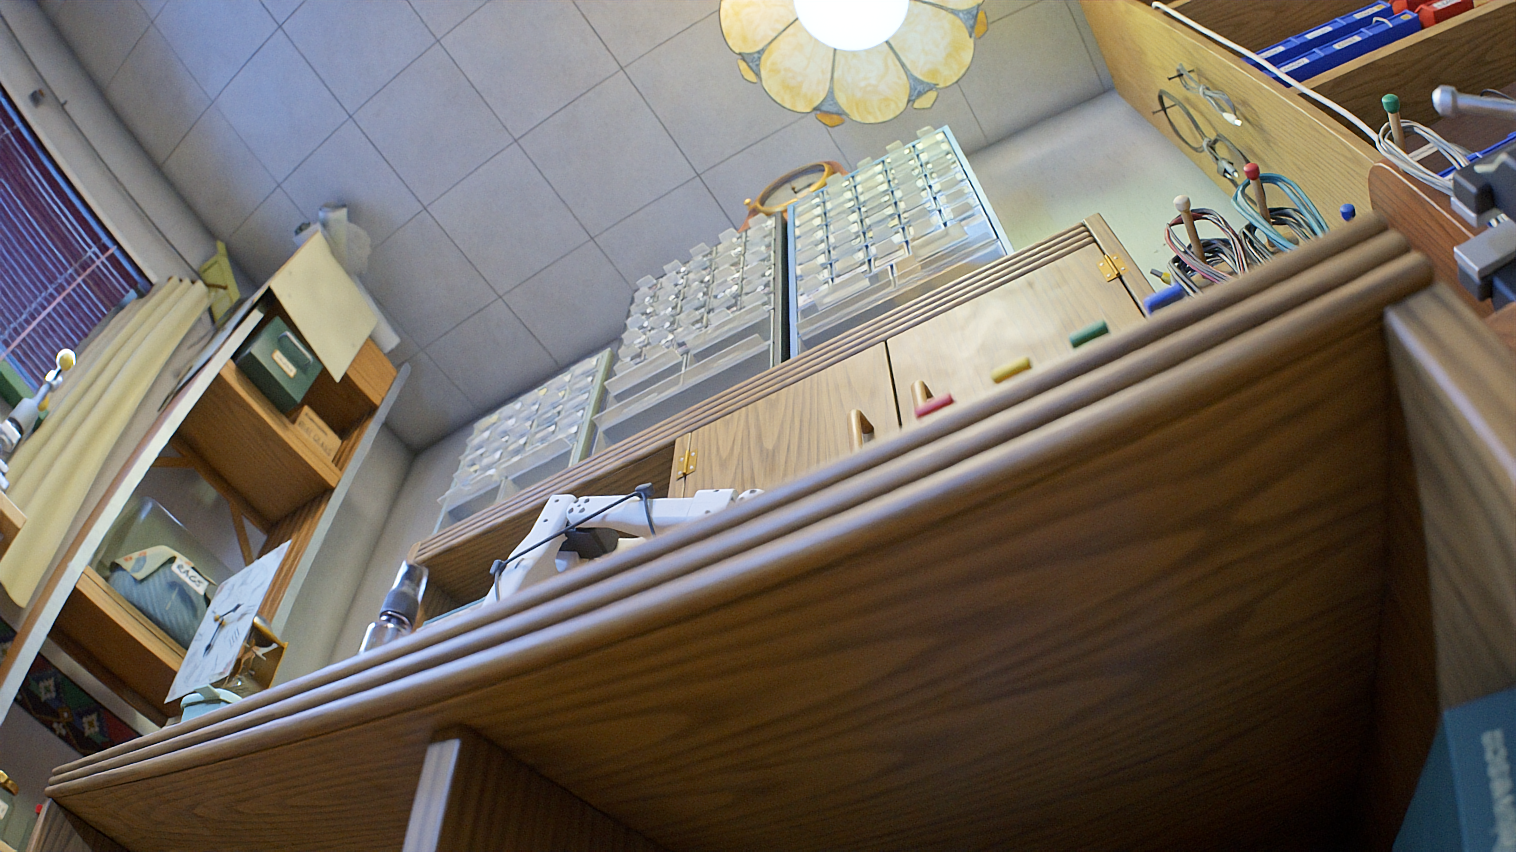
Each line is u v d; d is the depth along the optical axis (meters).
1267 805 0.384
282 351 1.466
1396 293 0.180
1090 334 0.304
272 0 1.525
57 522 1.138
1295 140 0.784
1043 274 0.841
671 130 1.782
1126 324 0.720
